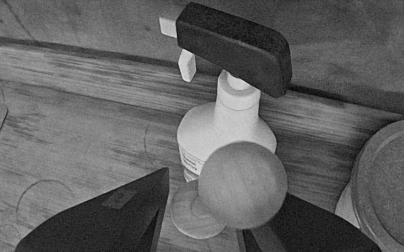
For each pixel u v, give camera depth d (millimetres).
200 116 379
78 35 463
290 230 84
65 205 473
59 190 482
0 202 474
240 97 295
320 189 475
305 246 75
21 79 555
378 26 335
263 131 367
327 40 371
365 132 455
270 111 469
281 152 502
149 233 120
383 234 323
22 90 561
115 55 484
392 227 330
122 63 464
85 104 545
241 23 256
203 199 52
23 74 539
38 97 553
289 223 88
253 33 253
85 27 446
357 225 370
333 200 468
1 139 520
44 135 522
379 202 342
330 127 466
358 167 356
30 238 74
